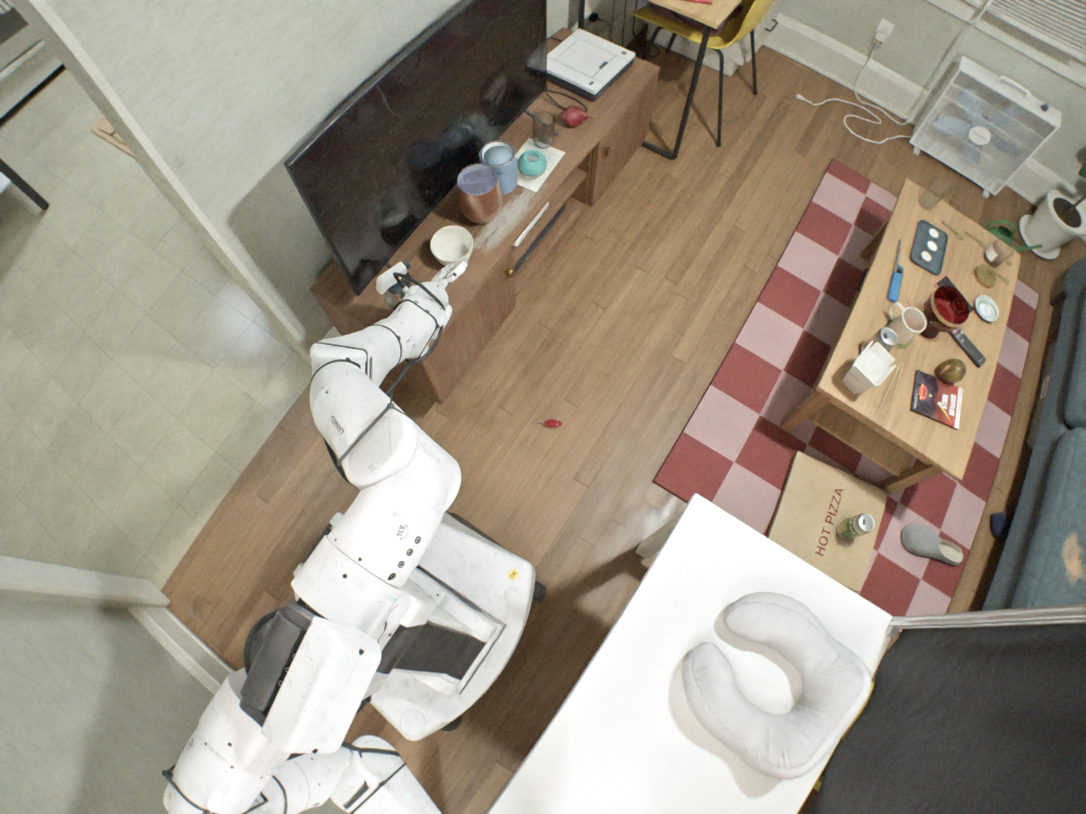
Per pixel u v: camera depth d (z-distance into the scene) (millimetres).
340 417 693
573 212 2121
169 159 1030
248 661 567
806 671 1044
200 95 1005
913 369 1647
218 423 2040
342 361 802
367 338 912
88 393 2078
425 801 771
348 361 804
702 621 1125
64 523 1908
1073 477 1532
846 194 2369
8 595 1135
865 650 1098
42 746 840
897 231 1809
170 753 1118
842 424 1889
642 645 1112
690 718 1065
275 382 2091
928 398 1602
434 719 1396
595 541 1915
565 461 2000
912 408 1592
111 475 1972
